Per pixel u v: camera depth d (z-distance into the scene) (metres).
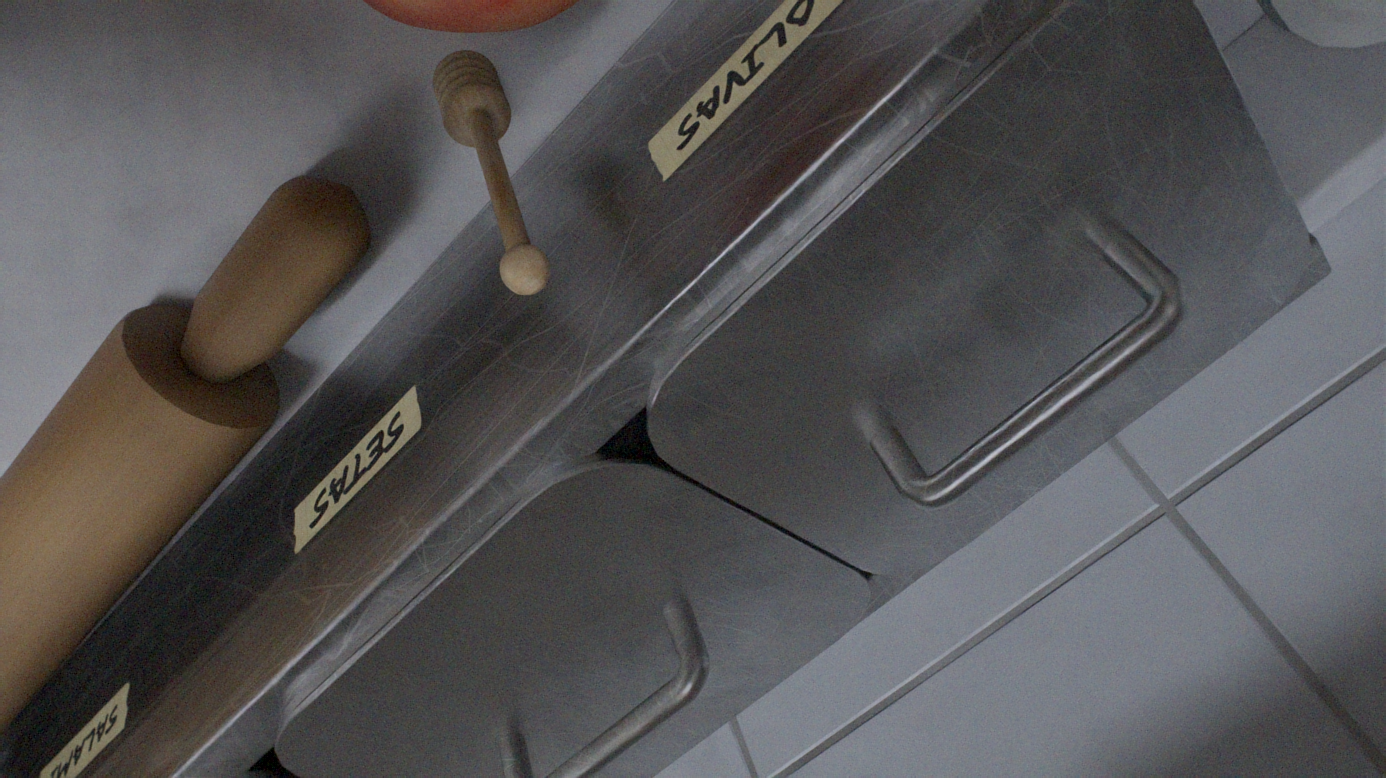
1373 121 0.351
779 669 0.398
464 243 0.352
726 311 0.265
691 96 0.294
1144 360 0.329
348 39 0.304
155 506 0.334
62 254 0.324
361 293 0.365
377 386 0.354
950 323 0.290
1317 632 0.324
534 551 0.306
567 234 0.310
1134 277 0.278
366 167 0.333
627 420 0.289
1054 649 0.377
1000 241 0.273
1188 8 0.239
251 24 0.293
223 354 0.318
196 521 0.413
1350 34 0.308
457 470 0.300
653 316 0.267
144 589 0.421
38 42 0.281
